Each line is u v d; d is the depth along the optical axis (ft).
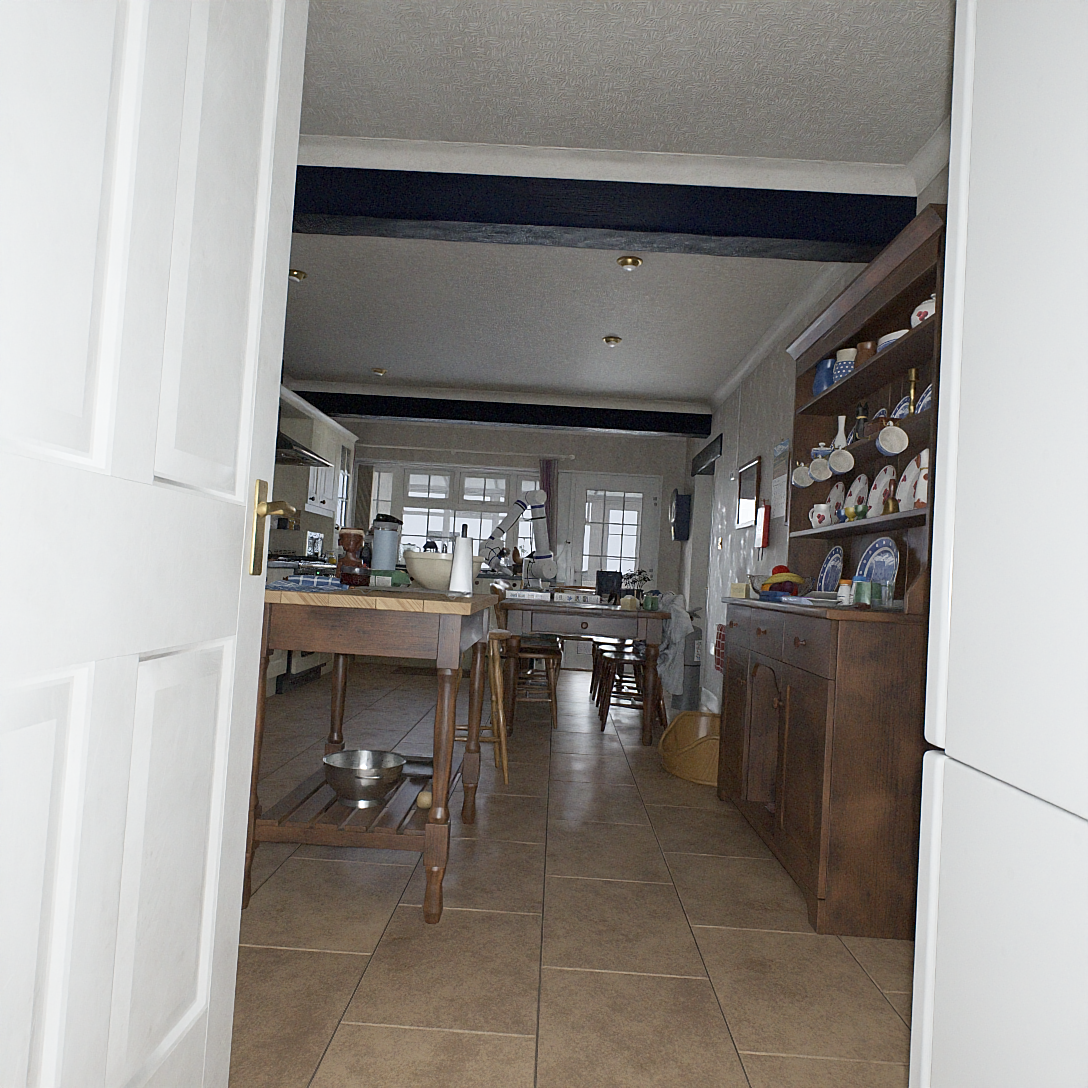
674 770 12.519
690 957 6.452
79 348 2.606
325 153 9.518
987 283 3.260
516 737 14.744
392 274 13.638
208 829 3.909
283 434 19.412
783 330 14.882
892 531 9.280
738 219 9.456
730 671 11.089
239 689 4.083
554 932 6.753
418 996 5.610
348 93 8.473
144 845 3.231
